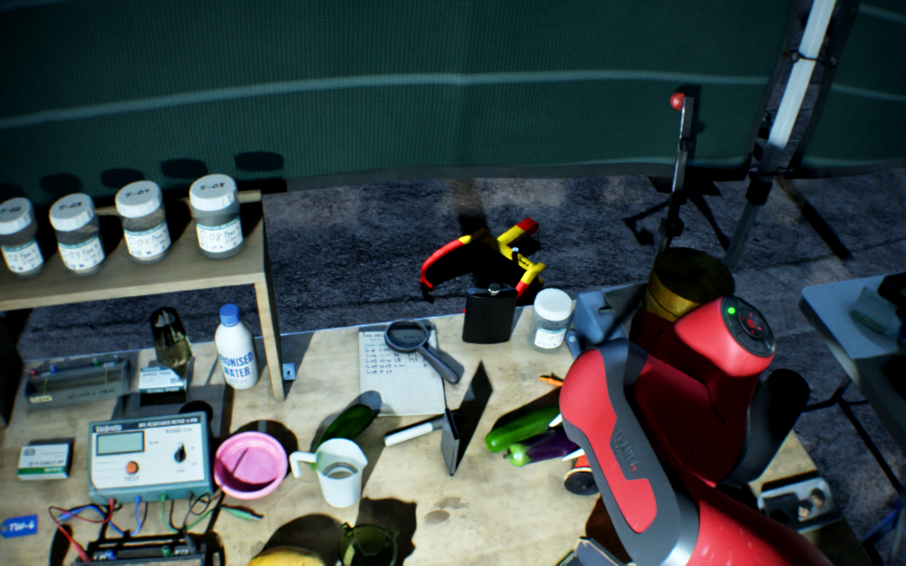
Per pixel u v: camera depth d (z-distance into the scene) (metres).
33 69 0.832
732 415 0.543
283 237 2.726
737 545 0.359
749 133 1.339
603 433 0.494
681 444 0.531
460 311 2.498
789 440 1.156
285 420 1.097
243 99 0.982
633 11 1.067
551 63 1.093
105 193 1.024
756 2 1.112
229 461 1.010
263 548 0.914
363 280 2.575
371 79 1.029
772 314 2.660
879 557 1.795
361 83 1.029
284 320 2.371
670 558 0.375
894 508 1.941
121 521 0.905
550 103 1.149
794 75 1.272
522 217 2.991
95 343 2.174
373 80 1.031
